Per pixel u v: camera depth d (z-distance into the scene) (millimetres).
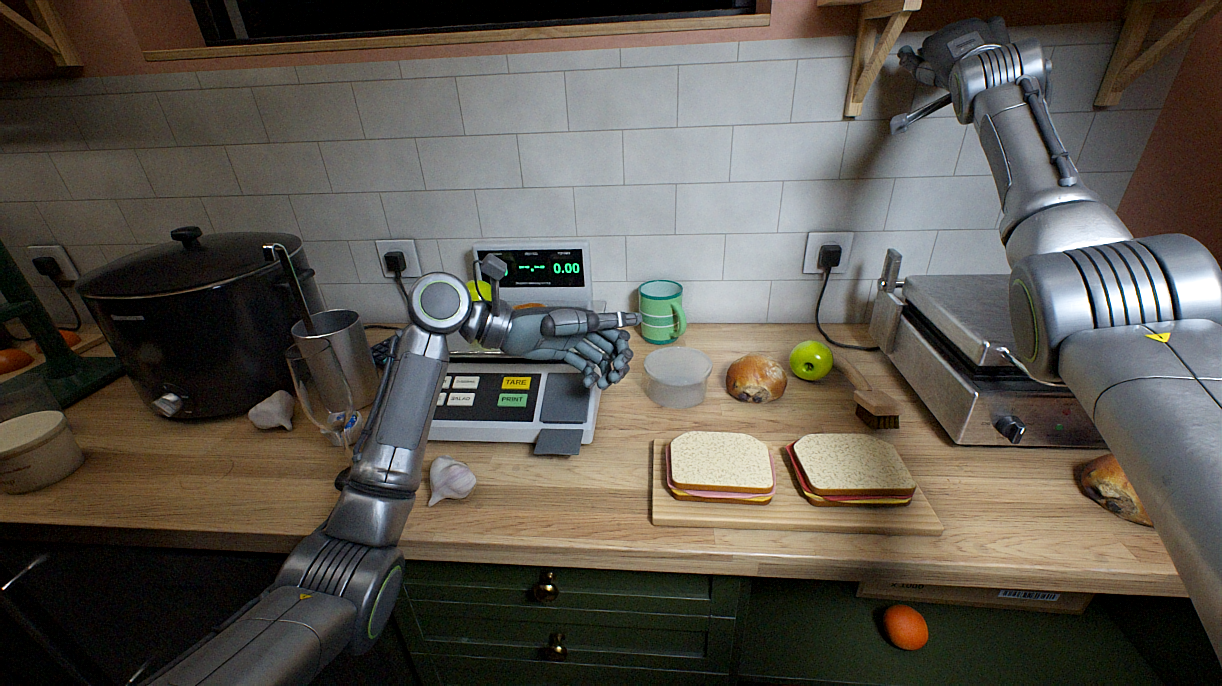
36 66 973
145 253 838
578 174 971
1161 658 795
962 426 687
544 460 739
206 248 843
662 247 1027
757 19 833
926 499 624
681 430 785
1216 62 807
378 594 502
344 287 1138
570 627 766
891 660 838
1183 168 883
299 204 1052
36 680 1018
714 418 808
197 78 949
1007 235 476
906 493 602
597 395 808
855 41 829
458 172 990
